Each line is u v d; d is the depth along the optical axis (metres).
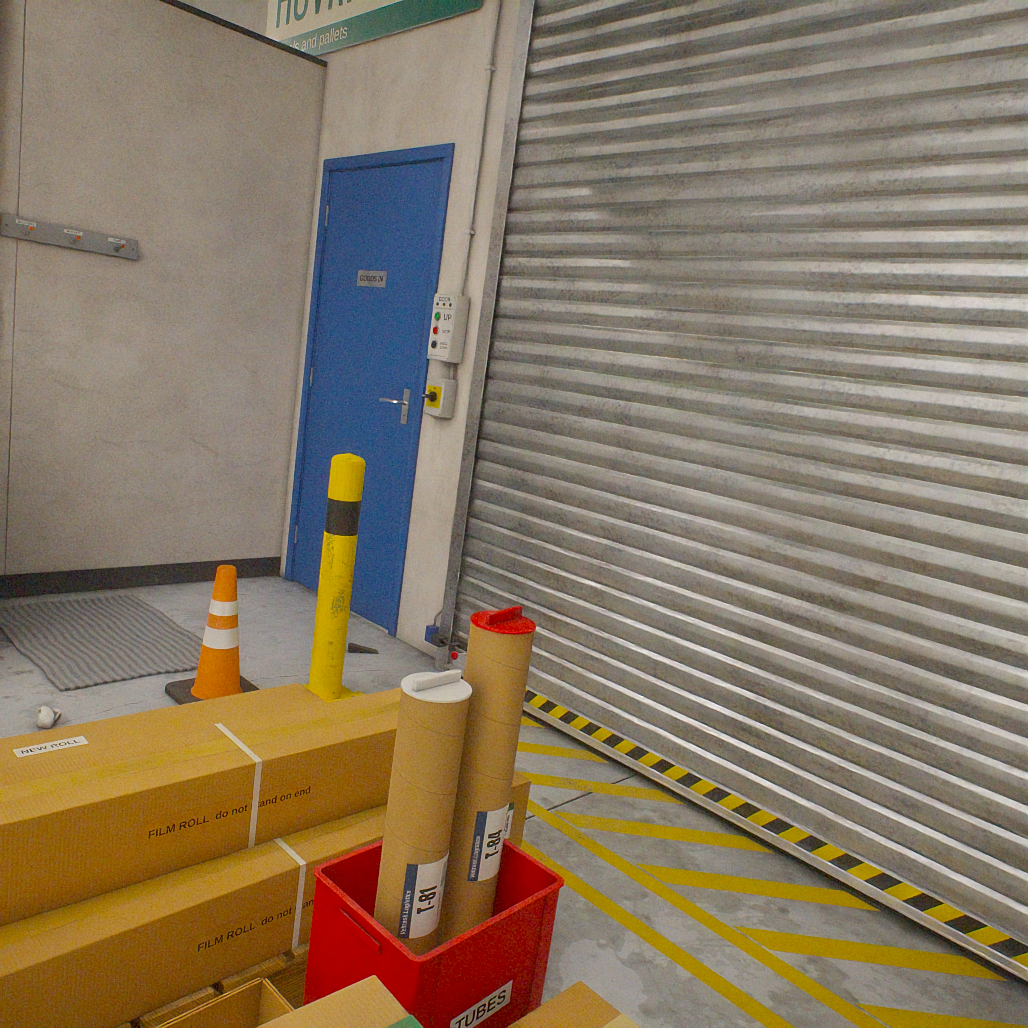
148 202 3.578
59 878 1.309
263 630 3.568
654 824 2.438
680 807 2.559
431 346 3.368
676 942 1.933
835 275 2.231
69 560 3.672
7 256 3.265
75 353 3.508
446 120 3.398
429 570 3.542
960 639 2.035
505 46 3.151
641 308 2.682
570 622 2.926
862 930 2.076
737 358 2.442
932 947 2.048
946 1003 1.856
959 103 2.008
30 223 3.280
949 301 2.035
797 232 2.306
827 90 2.233
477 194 3.279
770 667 2.392
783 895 2.176
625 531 2.743
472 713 1.289
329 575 2.870
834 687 2.259
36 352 3.407
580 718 2.894
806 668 2.315
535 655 3.044
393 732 1.722
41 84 3.220
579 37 2.832
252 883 1.445
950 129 2.031
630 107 2.704
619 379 2.751
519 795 1.923
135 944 1.310
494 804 1.313
